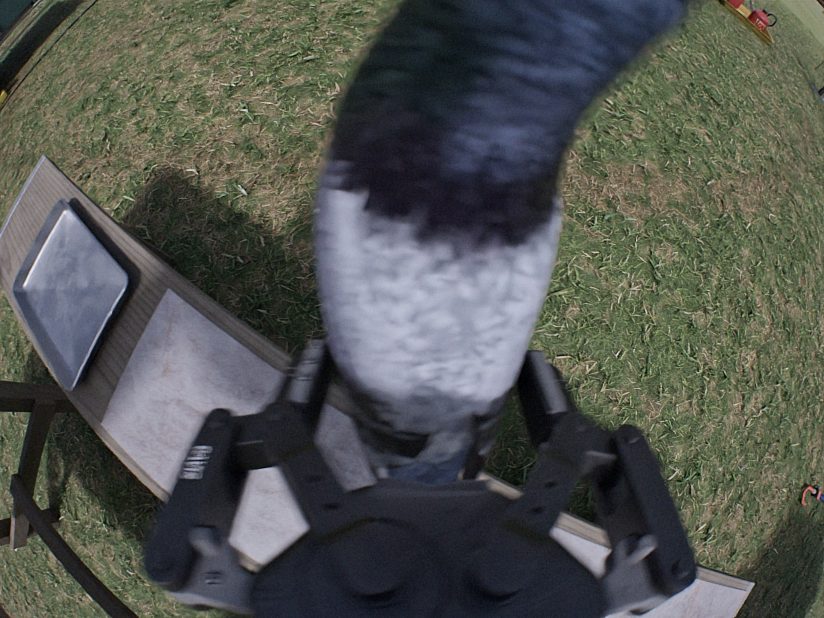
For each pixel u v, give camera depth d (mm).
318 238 110
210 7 1165
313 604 58
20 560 622
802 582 674
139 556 715
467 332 100
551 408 113
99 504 745
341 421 412
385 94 60
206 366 418
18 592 563
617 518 88
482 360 108
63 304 420
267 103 1015
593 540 388
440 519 79
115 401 400
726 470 828
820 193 1114
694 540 780
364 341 108
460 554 71
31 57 1204
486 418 131
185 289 438
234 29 1106
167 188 955
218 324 431
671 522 71
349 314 106
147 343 419
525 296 99
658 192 1011
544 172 65
